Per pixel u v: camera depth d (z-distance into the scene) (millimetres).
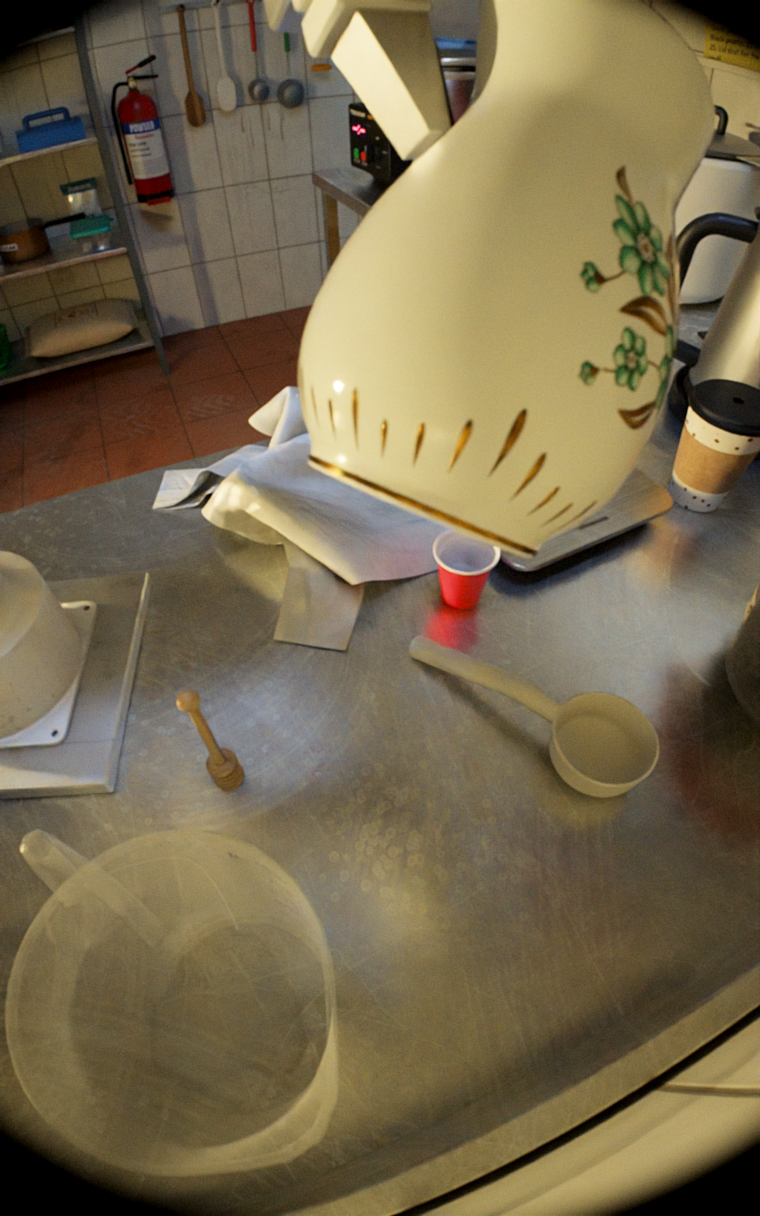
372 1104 270
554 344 109
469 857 354
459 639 461
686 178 132
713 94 959
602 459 124
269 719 417
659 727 408
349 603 474
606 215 109
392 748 402
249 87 2001
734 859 346
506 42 116
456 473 121
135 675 443
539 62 113
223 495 501
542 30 109
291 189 2388
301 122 2203
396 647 457
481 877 346
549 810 372
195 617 479
